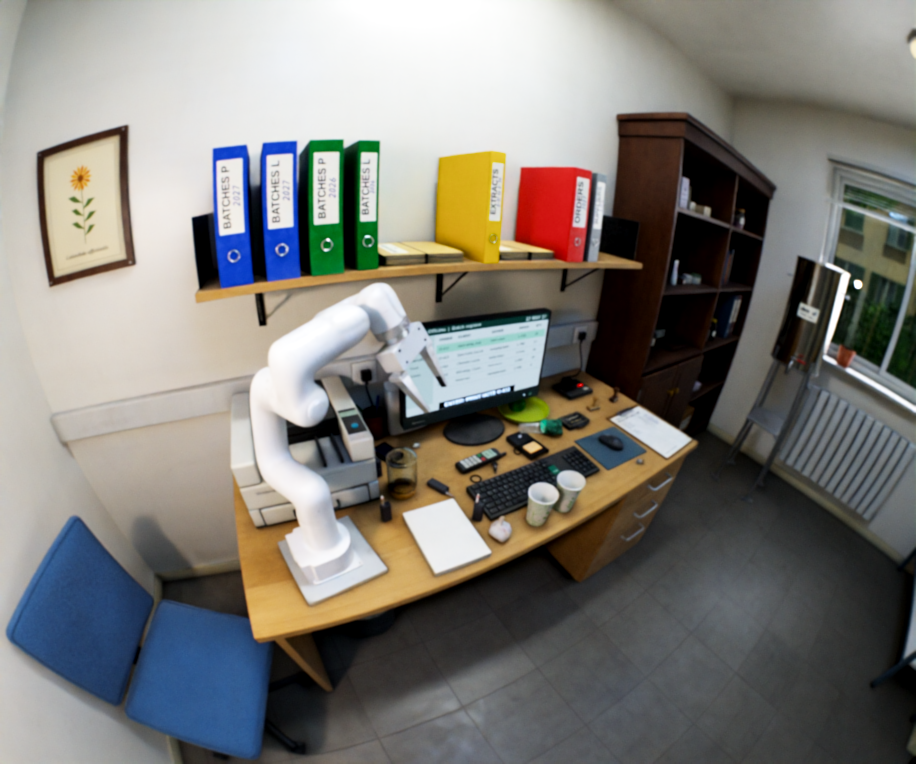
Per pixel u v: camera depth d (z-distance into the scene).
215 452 1.125
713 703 0.742
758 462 2.127
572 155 1.290
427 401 1.159
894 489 1.056
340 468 0.883
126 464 0.955
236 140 0.772
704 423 2.481
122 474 0.956
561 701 0.915
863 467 1.264
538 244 1.208
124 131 0.575
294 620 0.619
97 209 0.633
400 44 0.828
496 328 1.164
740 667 0.850
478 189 0.921
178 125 0.665
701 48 1.149
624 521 1.244
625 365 1.625
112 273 0.737
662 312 2.027
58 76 0.362
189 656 0.629
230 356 1.032
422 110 0.971
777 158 1.554
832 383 1.555
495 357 1.214
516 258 1.062
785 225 1.676
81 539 0.541
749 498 1.806
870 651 0.534
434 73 0.922
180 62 0.570
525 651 1.137
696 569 1.410
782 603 1.070
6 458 0.452
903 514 0.949
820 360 1.370
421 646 1.158
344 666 1.039
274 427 0.674
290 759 0.630
